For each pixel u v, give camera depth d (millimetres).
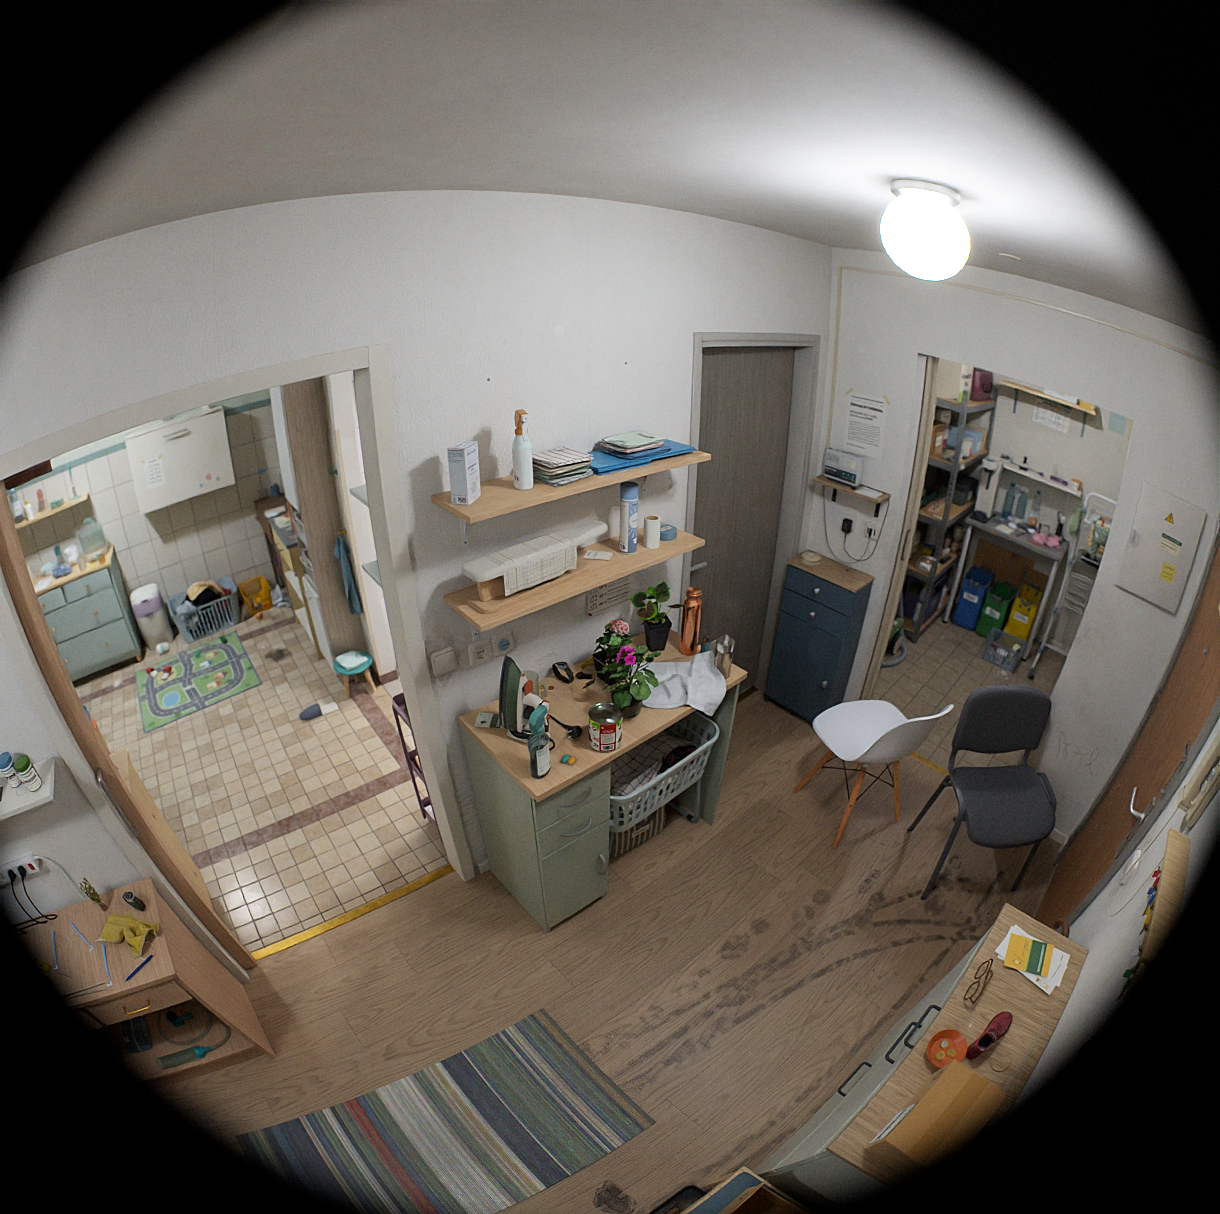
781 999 1760
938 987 1256
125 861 1262
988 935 1044
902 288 2133
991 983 921
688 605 2144
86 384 879
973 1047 764
